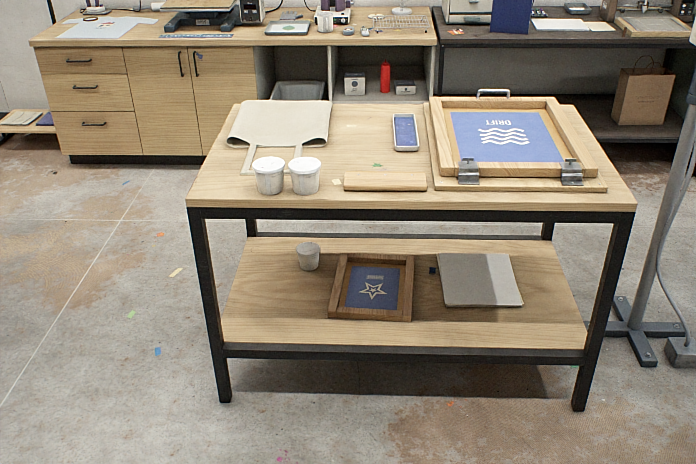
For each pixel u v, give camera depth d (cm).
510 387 239.6
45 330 270.7
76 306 283.9
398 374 246.2
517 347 220.0
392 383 242.3
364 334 226.8
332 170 203.7
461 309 237.4
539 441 218.7
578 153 199.1
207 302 210.6
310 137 218.0
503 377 244.0
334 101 367.8
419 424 225.7
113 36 353.0
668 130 373.2
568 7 379.7
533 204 185.5
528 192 189.8
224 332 228.9
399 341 223.5
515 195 188.4
